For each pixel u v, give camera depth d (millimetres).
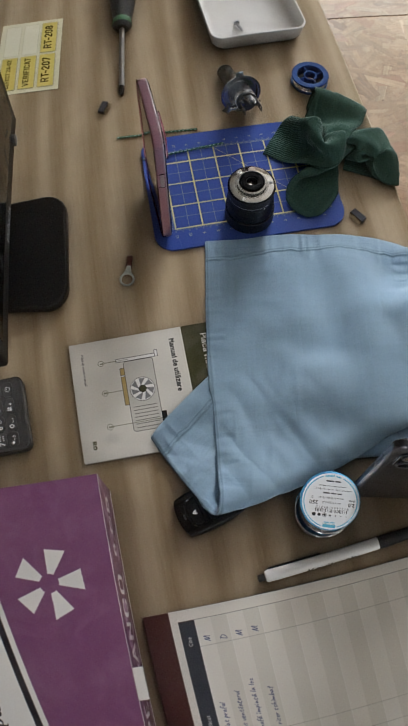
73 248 636
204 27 767
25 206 640
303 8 789
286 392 567
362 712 473
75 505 473
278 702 475
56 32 756
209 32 731
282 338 592
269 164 682
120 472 552
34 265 614
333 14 1857
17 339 596
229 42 737
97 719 410
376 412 545
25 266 613
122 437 561
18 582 447
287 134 692
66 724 407
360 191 677
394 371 559
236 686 480
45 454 555
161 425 563
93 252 635
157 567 522
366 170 685
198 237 644
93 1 782
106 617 441
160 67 736
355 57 1785
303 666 488
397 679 485
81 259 632
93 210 654
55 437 562
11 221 632
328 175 677
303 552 532
